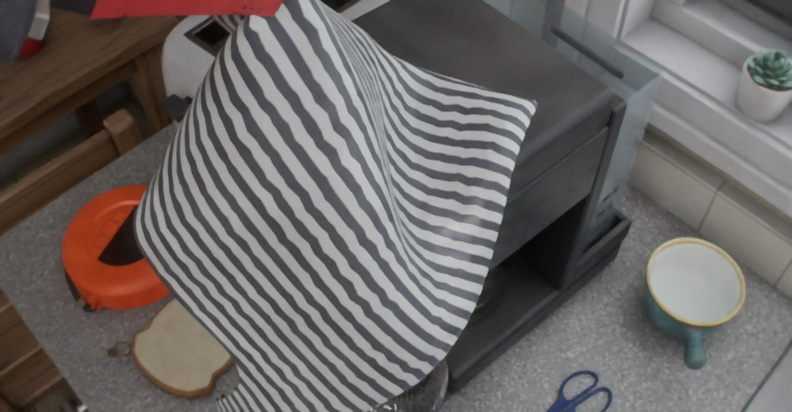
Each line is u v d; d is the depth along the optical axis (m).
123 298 0.796
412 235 0.493
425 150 0.520
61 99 1.295
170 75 0.795
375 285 0.439
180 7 0.312
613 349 0.784
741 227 0.820
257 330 0.471
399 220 0.474
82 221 0.840
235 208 0.408
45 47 1.347
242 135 0.381
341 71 0.381
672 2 0.819
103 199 0.859
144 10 0.301
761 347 0.781
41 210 0.898
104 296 0.794
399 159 0.503
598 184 0.648
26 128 1.331
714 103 0.773
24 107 1.251
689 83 0.788
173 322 0.792
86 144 0.992
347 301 0.442
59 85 1.282
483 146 0.505
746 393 0.749
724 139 0.782
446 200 0.507
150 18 1.390
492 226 0.503
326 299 0.442
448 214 0.504
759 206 0.804
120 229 0.837
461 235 0.501
